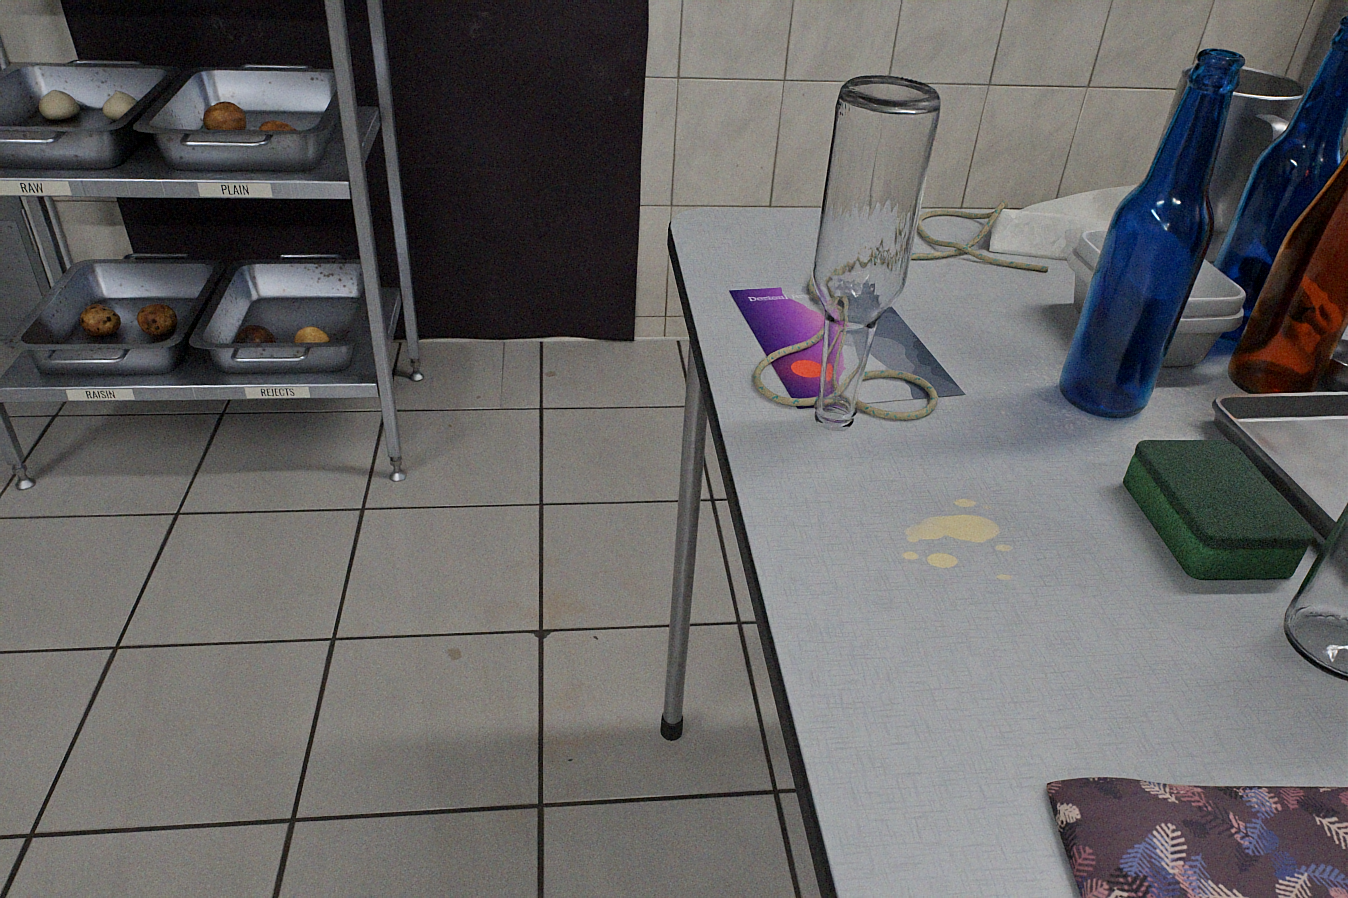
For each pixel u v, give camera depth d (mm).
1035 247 920
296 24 1780
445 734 1346
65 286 1753
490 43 1829
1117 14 1926
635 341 2223
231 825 1224
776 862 1220
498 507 1736
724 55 1894
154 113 1468
